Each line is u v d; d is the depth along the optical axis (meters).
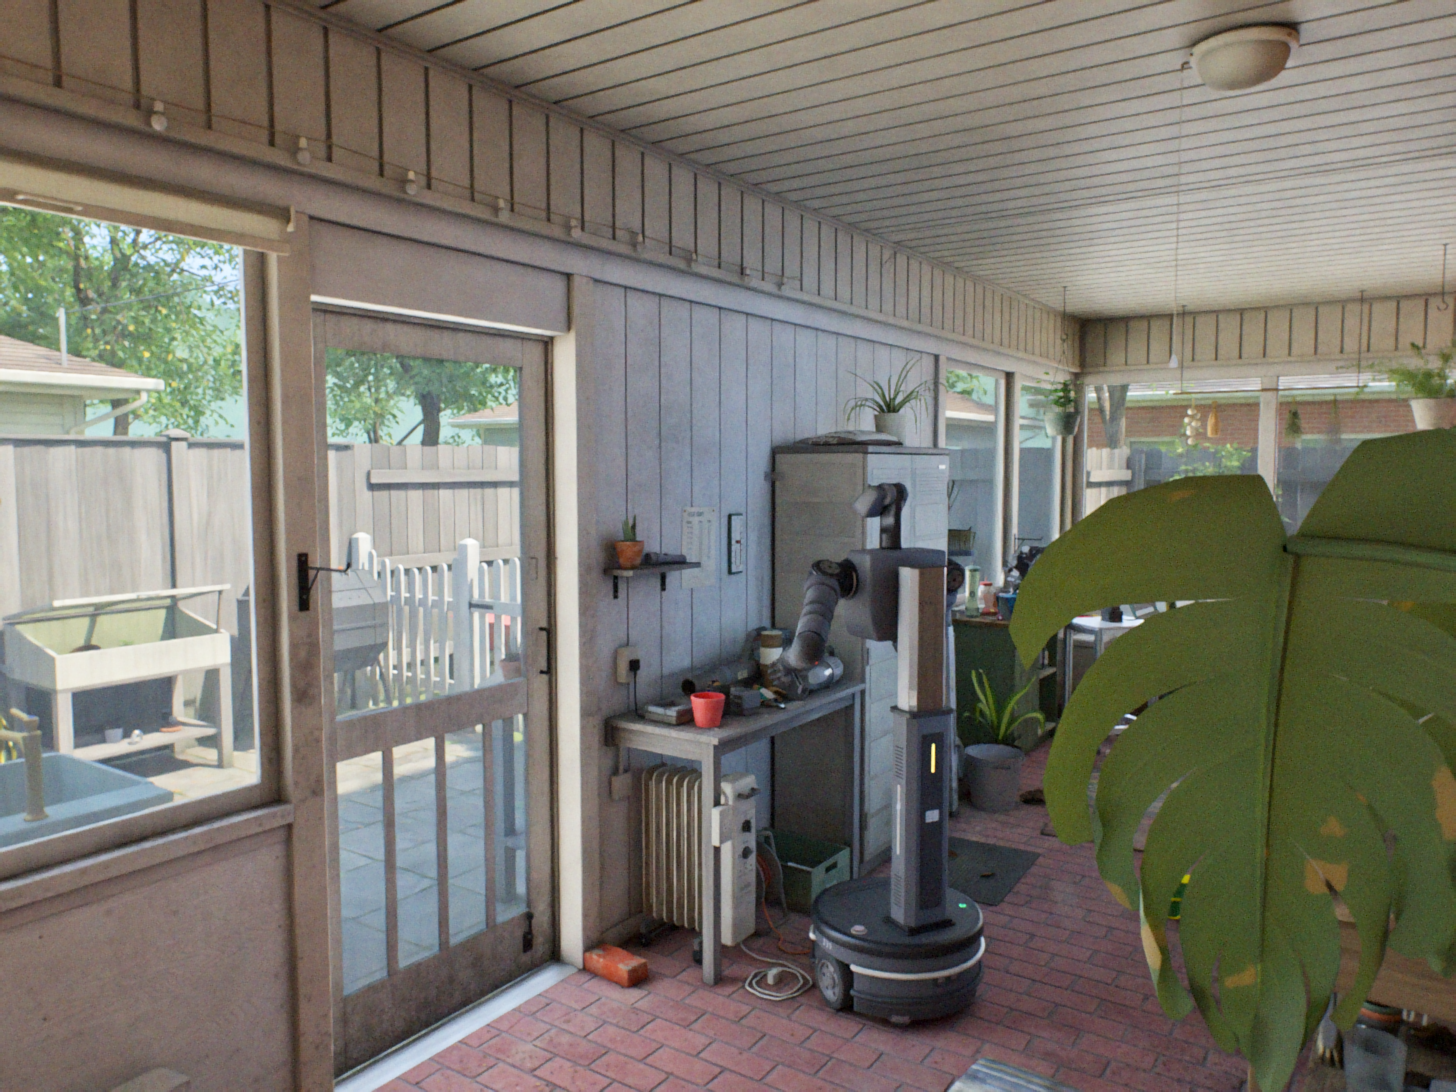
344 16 2.444
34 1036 2.079
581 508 3.303
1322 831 0.501
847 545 4.089
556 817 3.409
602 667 3.455
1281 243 4.941
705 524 3.902
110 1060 2.202
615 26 2.509
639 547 3.412
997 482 6.645
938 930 3.095
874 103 3.031
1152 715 0.504
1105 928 3.700
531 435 3.268
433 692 3.011
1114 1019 3.093
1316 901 0.509
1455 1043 2.490
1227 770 0.506
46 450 5.427
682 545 3.789
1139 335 7.340
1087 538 0.422
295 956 2.537
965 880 4.118
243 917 2.437
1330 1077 2.394
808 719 3.736
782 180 3.844
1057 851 4.449
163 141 2.192
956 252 5.137
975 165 3.655
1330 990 0.511
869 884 3.433
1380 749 0.474
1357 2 2.374
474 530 7.840
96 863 2.134
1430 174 3.772
